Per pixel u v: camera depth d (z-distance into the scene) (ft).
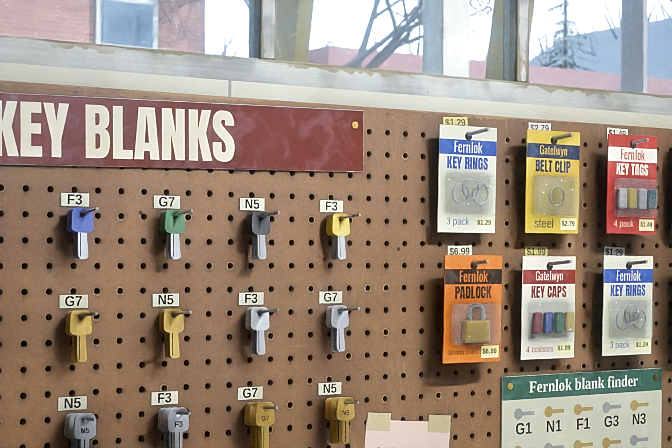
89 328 4.576
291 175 5.094
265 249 4.935
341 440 5.057
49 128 4.571
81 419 4.515
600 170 5.892
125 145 4.715
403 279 5.341
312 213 5.124
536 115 5.790
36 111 4.547
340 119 5.180
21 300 4.526
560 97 6.384
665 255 6.094
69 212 4.570
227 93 5.012
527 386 5.655
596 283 5.875
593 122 5.961
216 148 4.901
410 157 5.363
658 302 6.069
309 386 5.112
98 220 4.672
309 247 5.116
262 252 4.918
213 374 4.900
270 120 5.019
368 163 5.258
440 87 6.017
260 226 4.923
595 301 5.871
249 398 4.971
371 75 5.825
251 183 4.987
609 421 5.896
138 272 4.749
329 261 5.162
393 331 5.315
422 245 5.403
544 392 5.704
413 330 5.365
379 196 5.284
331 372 5.163
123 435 4.715
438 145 5.435
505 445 5.592
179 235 4.833
